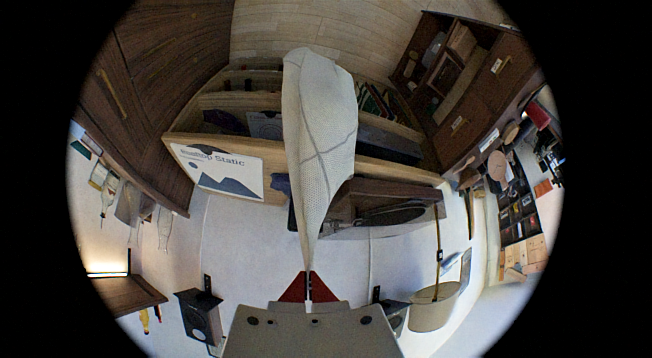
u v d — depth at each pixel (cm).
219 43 39.0
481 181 49.5
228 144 29.9
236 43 54.1
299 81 17.1
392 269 62.0
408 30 39.8
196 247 47.1
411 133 52.8
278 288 49.1
